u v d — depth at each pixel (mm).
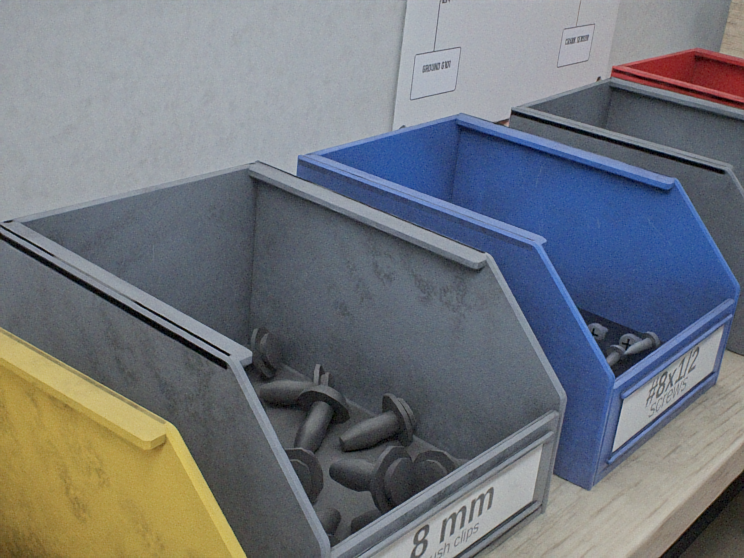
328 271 369
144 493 232
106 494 241
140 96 390
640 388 353
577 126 467
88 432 238
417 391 355
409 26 499
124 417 223
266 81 440
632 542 326
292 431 353
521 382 326
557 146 435
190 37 400
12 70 346
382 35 489
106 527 244
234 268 387
